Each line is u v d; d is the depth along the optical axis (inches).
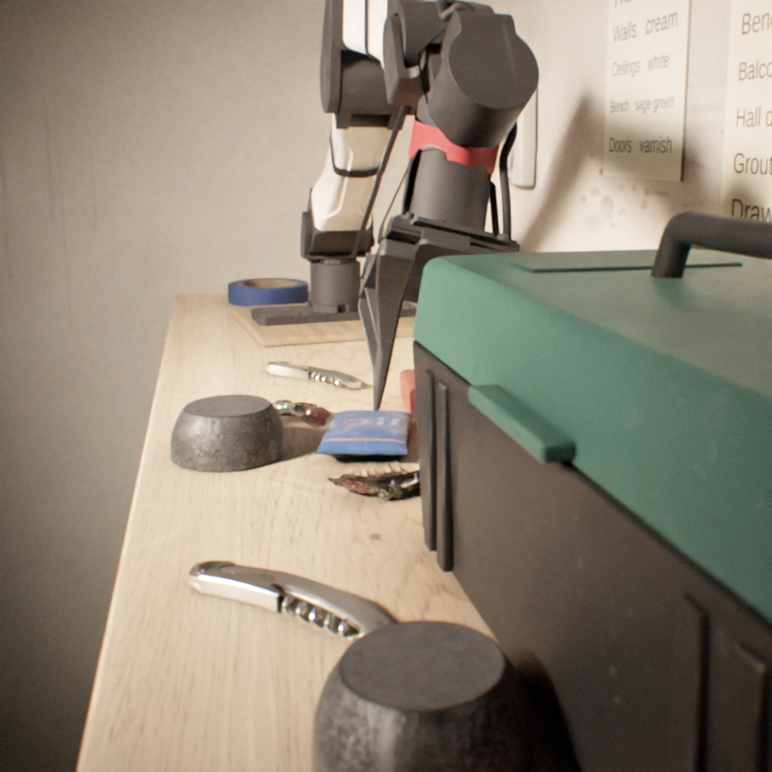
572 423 12.04
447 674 12.62
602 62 38.68
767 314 13.07
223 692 14.57
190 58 52.44
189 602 17.43
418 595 17.82
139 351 54.29
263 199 54.90
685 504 9.39
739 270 17.93
